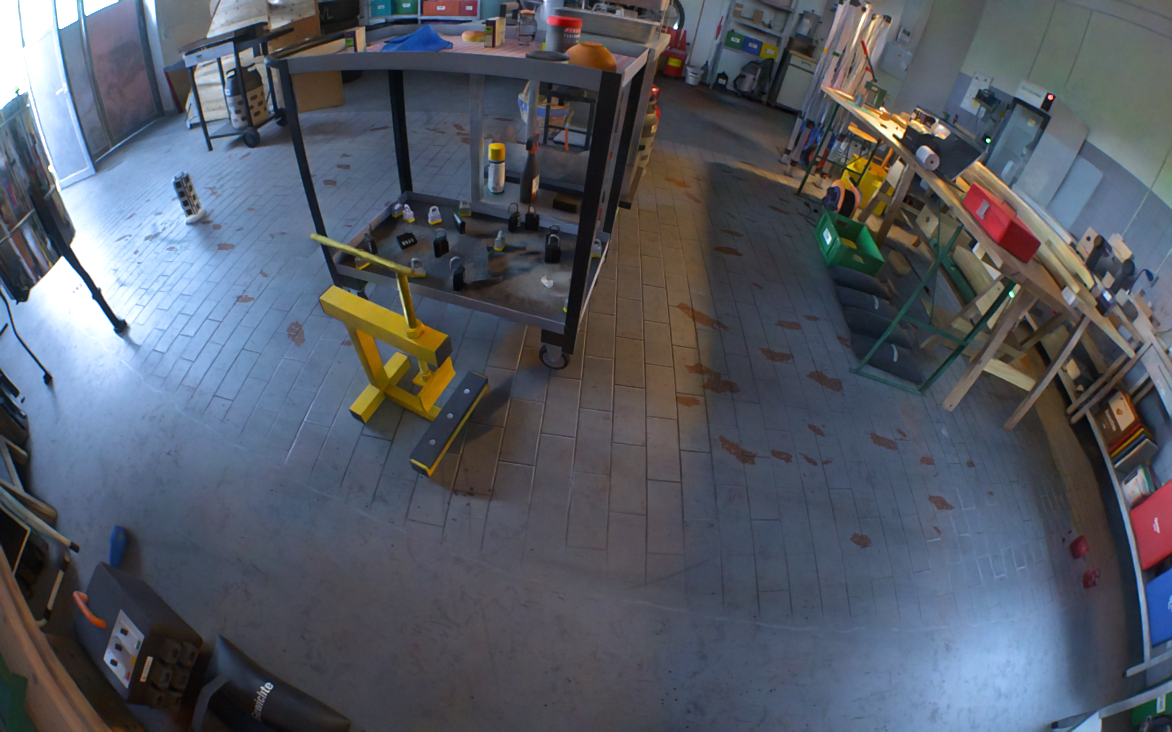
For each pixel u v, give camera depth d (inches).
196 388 37.83
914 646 29.78
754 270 70.52
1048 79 74.50
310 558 29.99
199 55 59.83
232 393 38.83
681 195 85.68
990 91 110.10
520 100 99.87
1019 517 41.38
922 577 35.53
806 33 148.39
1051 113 65.33
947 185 42.00
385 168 78.15
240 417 37.18
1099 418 49.72
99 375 33.66
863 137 105.22
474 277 46.40
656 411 47.43
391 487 36.50
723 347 56.14
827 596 34.28
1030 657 25.28
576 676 27.99
